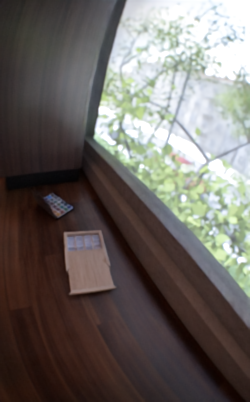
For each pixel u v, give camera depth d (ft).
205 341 0.728
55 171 1.973
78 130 1.712
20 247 1.187
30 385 0.329
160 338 0.831
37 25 0.624
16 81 0.961
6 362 0.396
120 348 0.738
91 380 0.497
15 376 0.338
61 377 0.463
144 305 1.056
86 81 1.343
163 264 1.136
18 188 1.803
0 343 0.491
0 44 0.574
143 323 0.926
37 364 0.487
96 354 0.671
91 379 0.503
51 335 0.702
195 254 1.029
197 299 0.909
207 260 0.997
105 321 0.895
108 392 0.435
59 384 0.413
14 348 0.513
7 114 1.133
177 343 0.796
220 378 0.465
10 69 0.836
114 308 0.996
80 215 1.730
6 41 0.588
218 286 0.816
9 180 1.658
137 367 0.624
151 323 0.933
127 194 1.647
